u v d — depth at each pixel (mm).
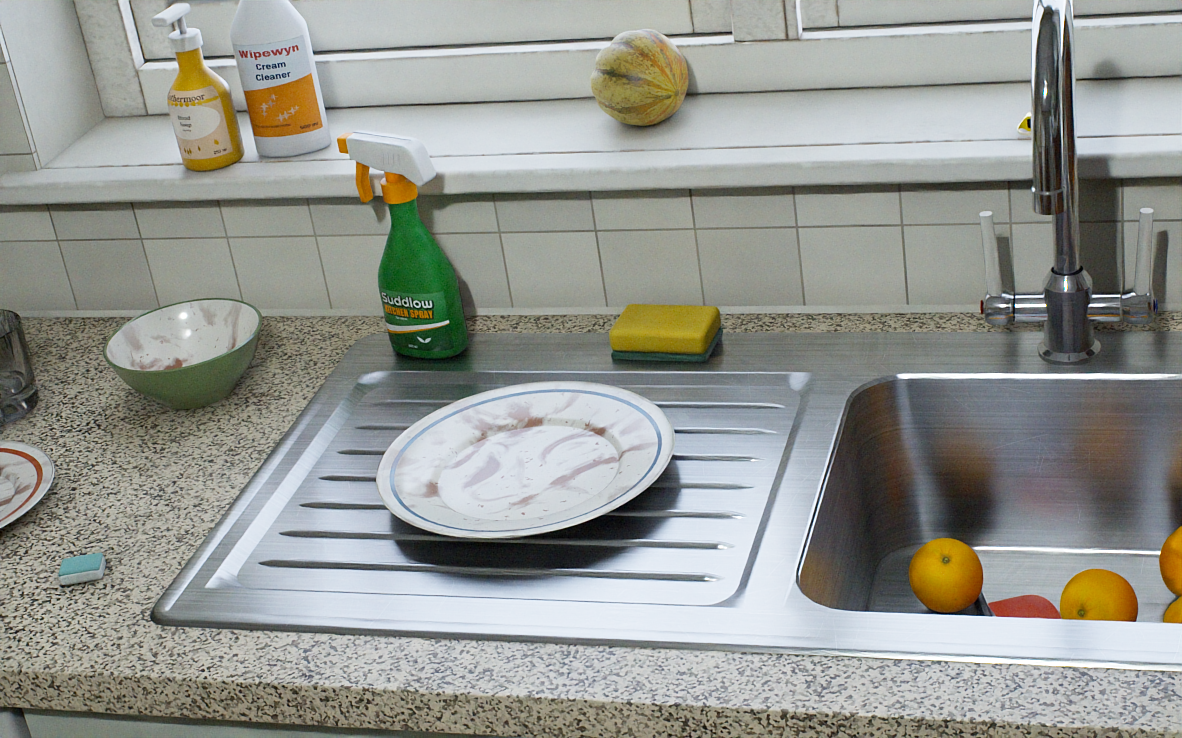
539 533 1574
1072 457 1755
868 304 1888
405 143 1827
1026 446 1762
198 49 1951
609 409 1753
